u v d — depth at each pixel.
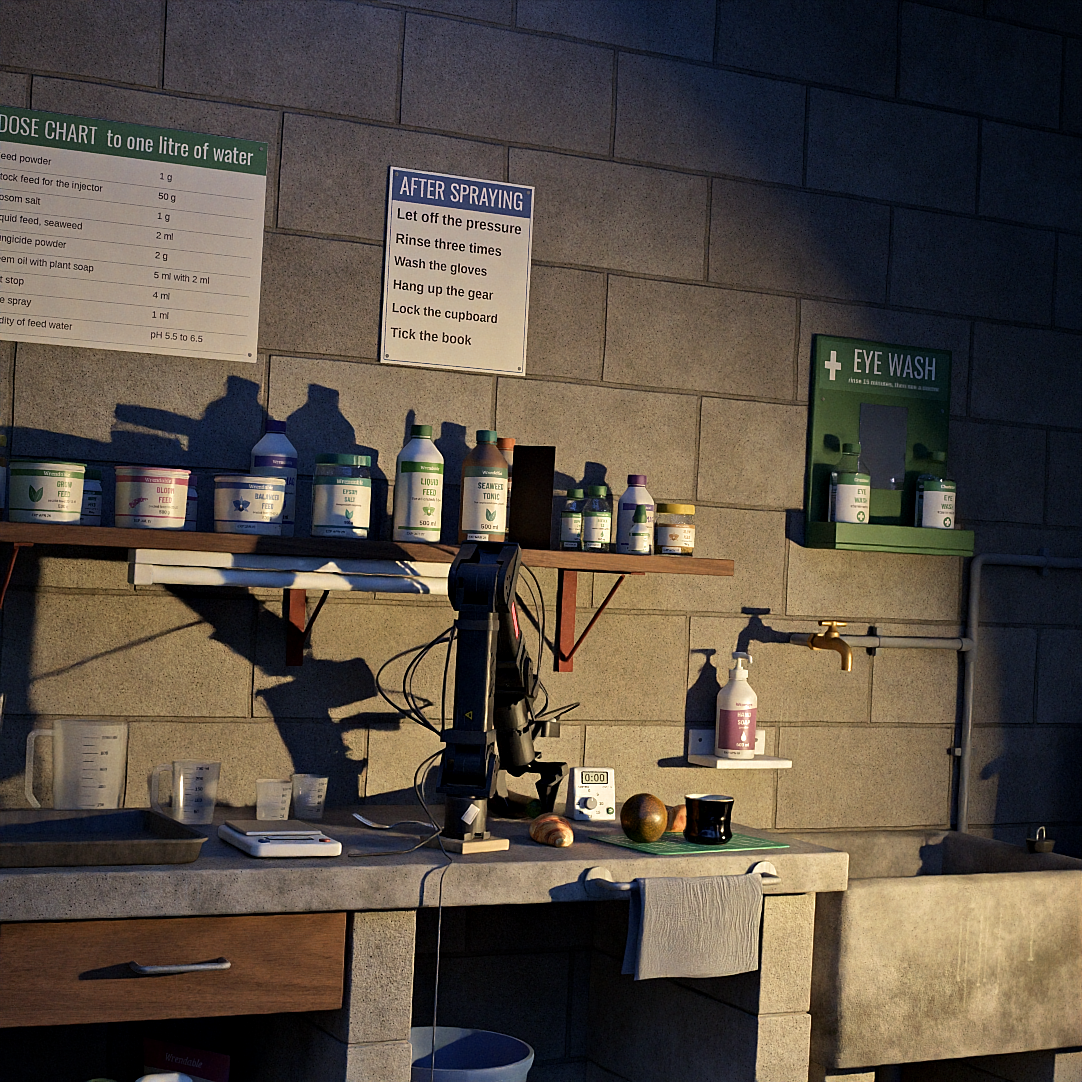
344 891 2.613
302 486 3.209
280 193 3.184
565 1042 3.443
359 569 2.982
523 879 2.732
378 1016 2.694
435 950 3.328
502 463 3.107
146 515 2.842
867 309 3.708
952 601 3.809
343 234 3.234
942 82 3.781
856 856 3.657
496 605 2.850
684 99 3.522
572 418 3.430
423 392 3.303
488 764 2.831
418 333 3.292
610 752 3.474
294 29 3.190
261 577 2.922
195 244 3.117
